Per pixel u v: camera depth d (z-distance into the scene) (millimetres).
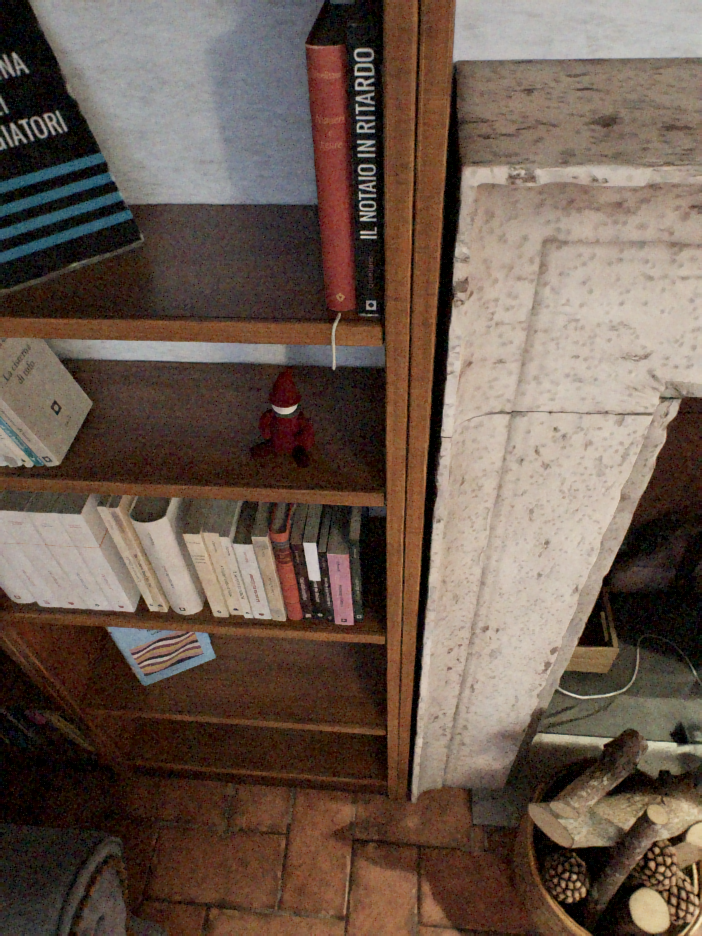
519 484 680
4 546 816
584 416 604
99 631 1225
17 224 541
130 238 580
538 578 803
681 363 552
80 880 810
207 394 773
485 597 844
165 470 692
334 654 1213
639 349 545
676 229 464
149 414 753
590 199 447
